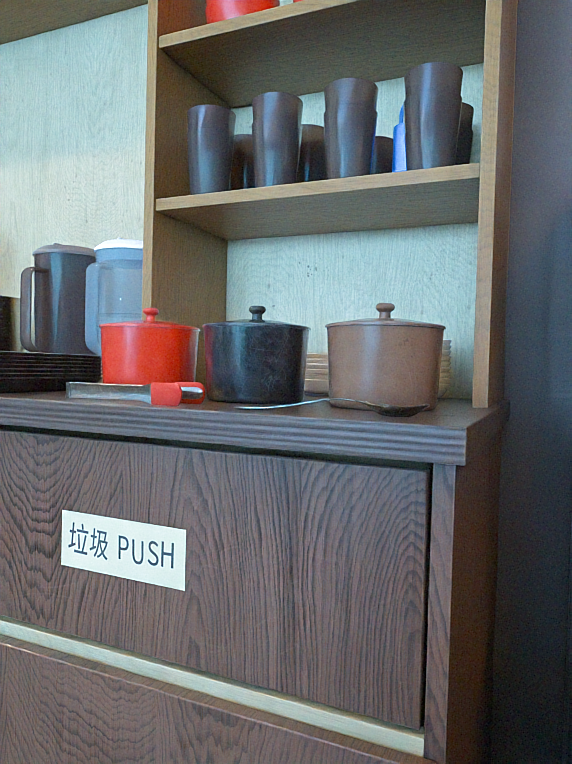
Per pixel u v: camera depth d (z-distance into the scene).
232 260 1.083
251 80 0.973
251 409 0.572
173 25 0.912
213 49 0.880
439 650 0.480
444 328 0.613
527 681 0.901
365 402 0.521
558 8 0.873
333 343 0.620
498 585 0.917
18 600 0.675
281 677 0.539
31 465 0.664
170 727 0.568
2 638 0.672
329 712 0.520
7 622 0.682
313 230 0.986
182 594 0.583
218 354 0.662
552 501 0.884
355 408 0.602
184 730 0.561
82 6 1.167
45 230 1.270
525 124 0.893
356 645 0.510
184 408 0.561
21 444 0.670
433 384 0.607
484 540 0.713
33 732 0.642
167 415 0.562
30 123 1.284
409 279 0.950
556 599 0.883
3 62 1.315
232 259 1.083
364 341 0.589
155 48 0.877
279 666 0.540
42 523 0.658
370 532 0.503
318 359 0.848
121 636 0.615
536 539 0.894
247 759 0.533
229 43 0.863
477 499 0.626
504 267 0.843
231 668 0.561
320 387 0.854
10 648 0.655
